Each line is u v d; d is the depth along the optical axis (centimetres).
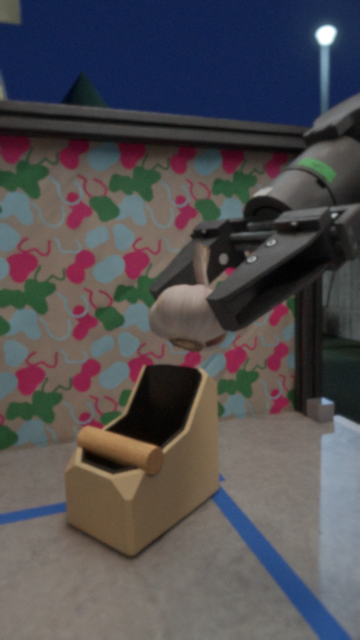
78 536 46.6
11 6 228.3
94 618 35.3
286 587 38.1
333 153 30.7
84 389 73.1
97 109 65.8
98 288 72.3
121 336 74.2
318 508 50.7
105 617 35.4
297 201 28.4
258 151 78.3
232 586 38.5
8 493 56.5
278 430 76.2
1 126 62.0
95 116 65.8
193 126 71.1
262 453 66.7
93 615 35.7
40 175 67.8
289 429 76.5
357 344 623.1
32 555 43.7
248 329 81.6
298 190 28.8
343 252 25.7
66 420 72.7
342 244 24.4
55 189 68.7
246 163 78.3
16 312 68.7
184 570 40.8
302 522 48.0
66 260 70.3
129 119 67.4
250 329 81.7
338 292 695.8
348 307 674.2
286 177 29.9
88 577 40.2
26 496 55.6
